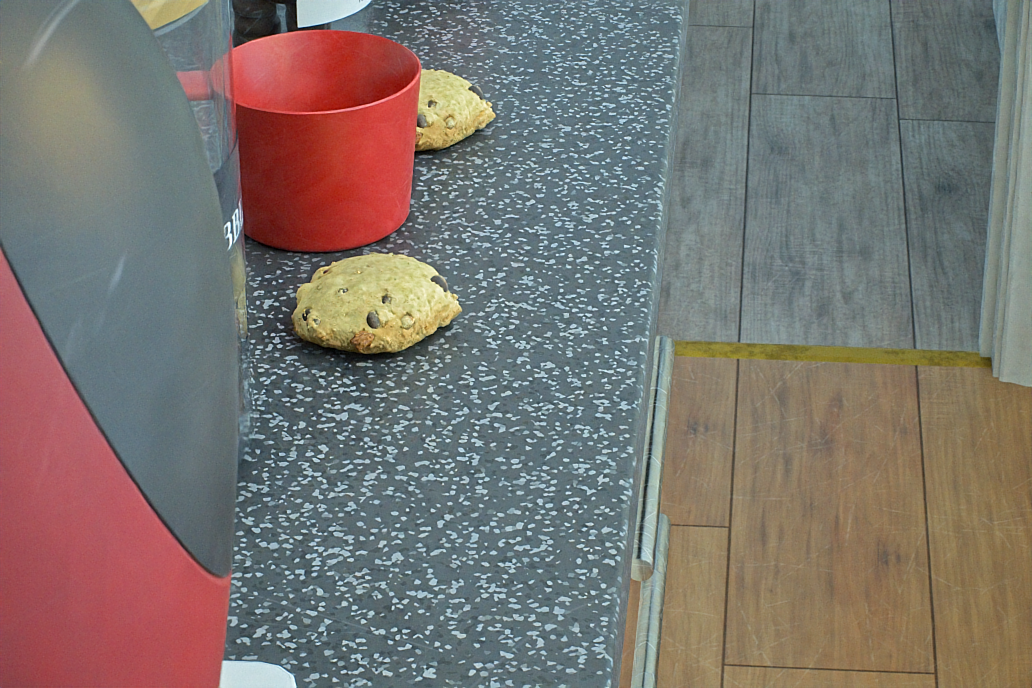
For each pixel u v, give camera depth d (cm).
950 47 371.1
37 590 46.4
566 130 128.9
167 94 50.3
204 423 49.1
